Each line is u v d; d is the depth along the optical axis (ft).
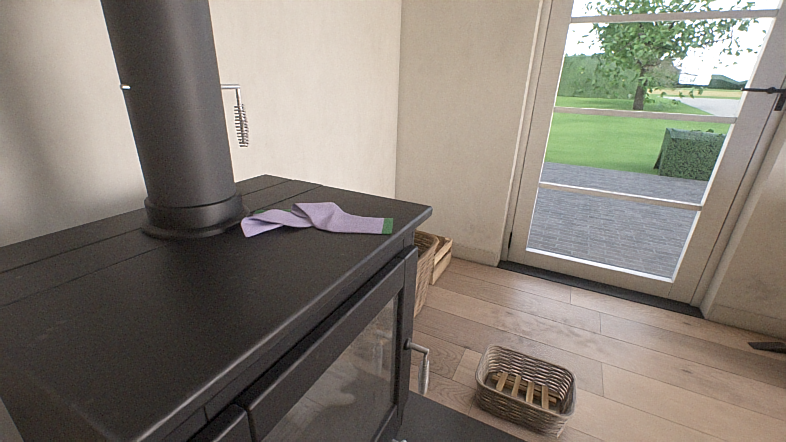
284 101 4.192
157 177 1.680
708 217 5.401
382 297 1.924
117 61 1.522
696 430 3.743
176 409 0.874
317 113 4.761
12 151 2.239
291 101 4.292
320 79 4.678
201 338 1.098
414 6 6.056
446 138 6.554
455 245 7.152
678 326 5.370
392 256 2.133
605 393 4.156
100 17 2.497
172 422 0.868
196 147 1.676
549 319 5.430
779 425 3.831
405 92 6.628
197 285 1.370
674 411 3.954
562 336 5.072
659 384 4.308
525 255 6.925
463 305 5.698
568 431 3.685
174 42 1.498
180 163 1.663
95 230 1.807
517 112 5.854
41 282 1.356
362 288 1.807
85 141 2.563
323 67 4.683
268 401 1.219
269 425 1.252
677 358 4.732
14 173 2.267
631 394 4.154
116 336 1.094
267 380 1.244
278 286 1.382
